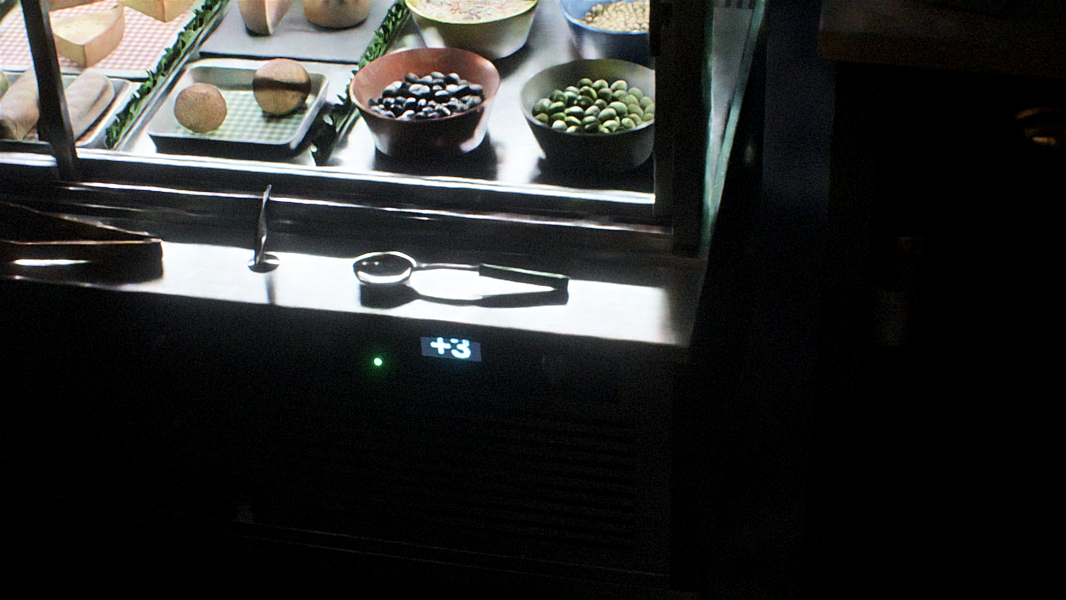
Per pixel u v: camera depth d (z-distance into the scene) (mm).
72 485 2379
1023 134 1854
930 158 1918
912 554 2324
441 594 2414
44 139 2157
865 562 2317
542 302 1917
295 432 2230
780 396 2764
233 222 2053
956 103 1872
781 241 3094
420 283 1954
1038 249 2240
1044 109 1851
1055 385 2584
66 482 2378
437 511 2258
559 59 2286
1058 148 1846
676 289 1926
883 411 2556
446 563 2310
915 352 2086
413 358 2113
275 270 1984
